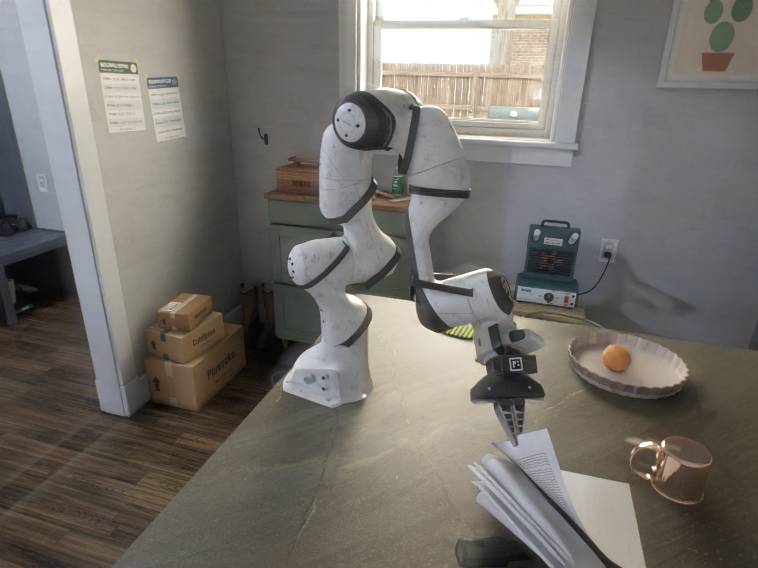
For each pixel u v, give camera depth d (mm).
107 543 1788
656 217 2475
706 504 955
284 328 2991
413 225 969
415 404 1225
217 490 959
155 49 2326
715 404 1253
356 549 846
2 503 1941
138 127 2283
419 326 1608
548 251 2531
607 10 2241
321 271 1089
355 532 878
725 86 2196
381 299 1795
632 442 1114
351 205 1059
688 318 2596
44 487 2020
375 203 2557
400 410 1201
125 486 2035
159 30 2334
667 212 2453
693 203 2408
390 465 1031
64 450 2218
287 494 954
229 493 953
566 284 2526
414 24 2596
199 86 2652
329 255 1094
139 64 2245
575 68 2337
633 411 1219
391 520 903
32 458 2168
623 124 2377
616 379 1337
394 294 2697
